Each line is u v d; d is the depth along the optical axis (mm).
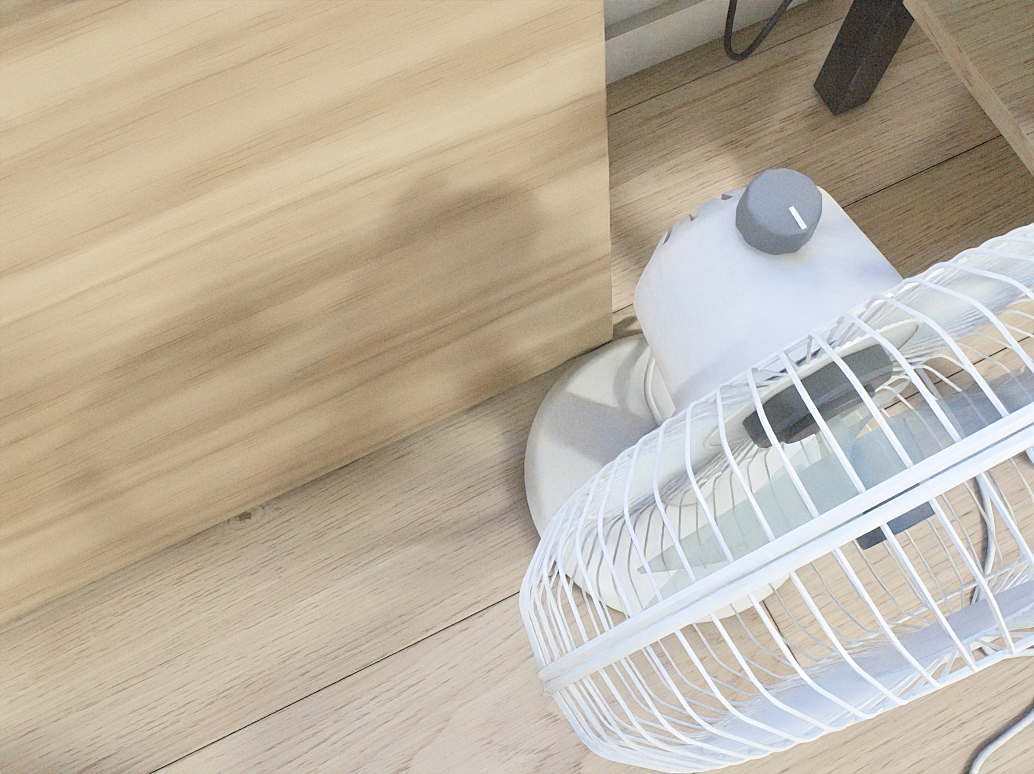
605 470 337
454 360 651
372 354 605
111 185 422
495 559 681
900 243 760
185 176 436
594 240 614
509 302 626
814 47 819
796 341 307
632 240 761
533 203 559
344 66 428
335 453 677
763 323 371
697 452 431
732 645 272
